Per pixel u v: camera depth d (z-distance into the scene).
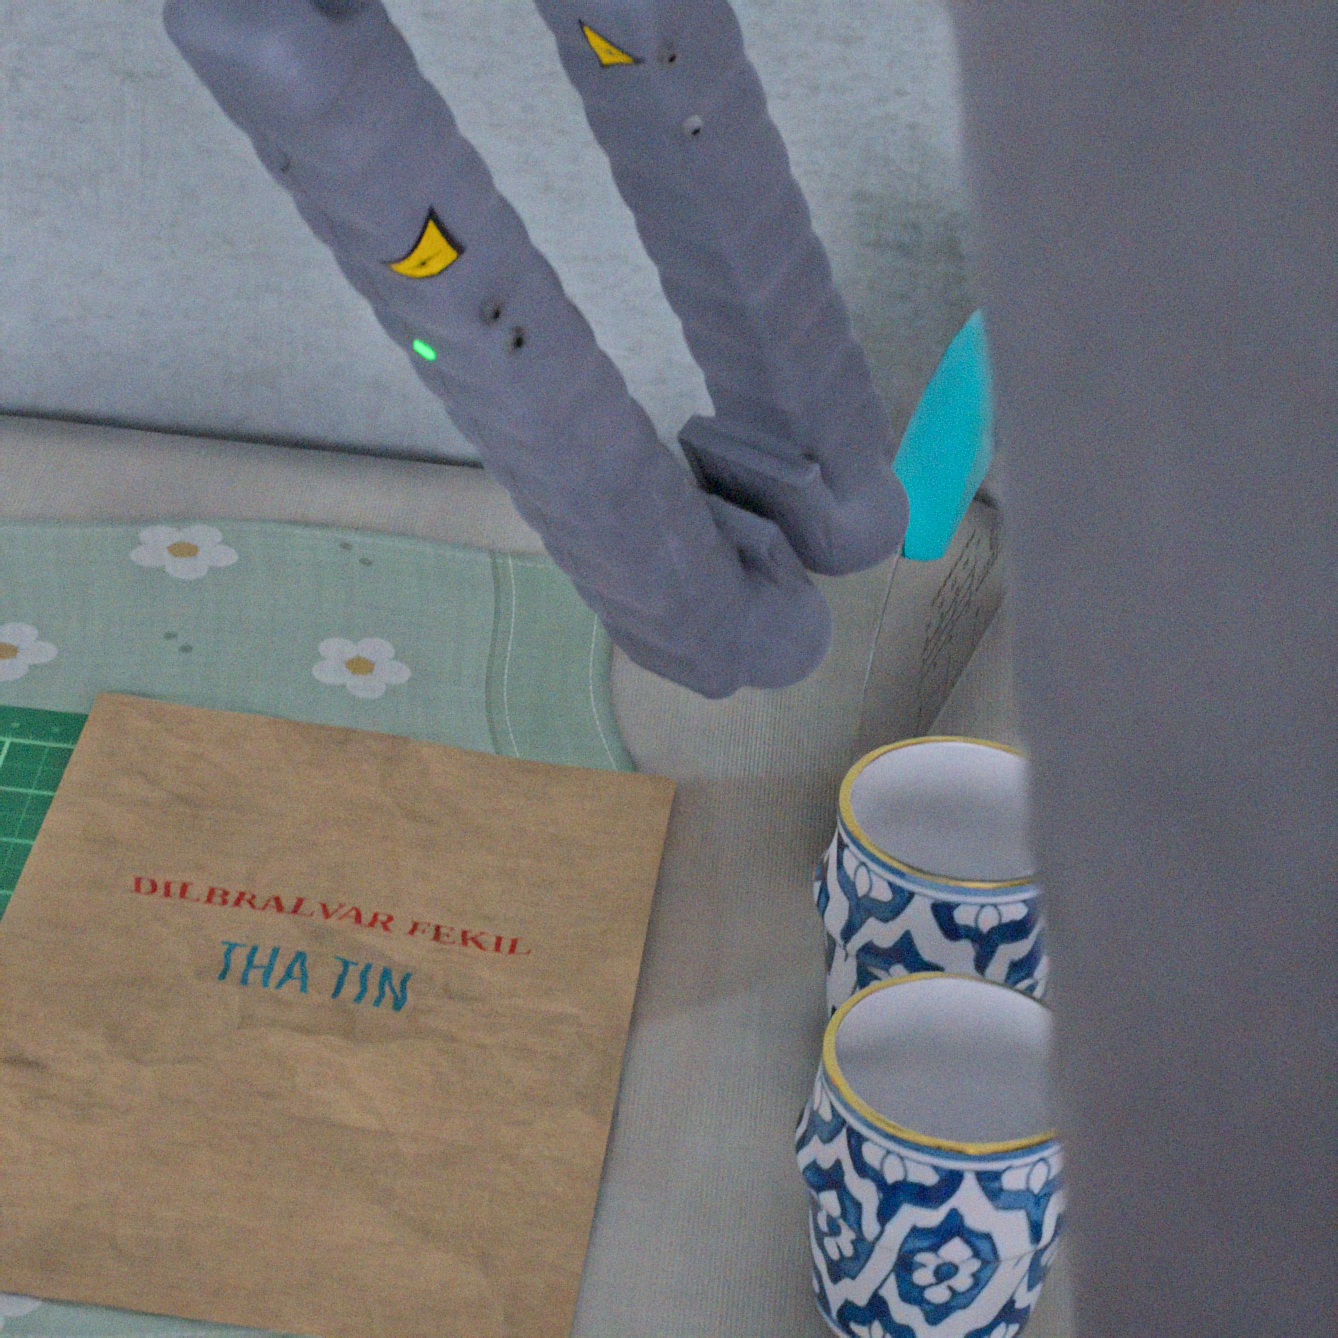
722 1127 1.065
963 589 1.225
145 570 1.272
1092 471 0.168
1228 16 0.151
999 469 0.181
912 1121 1.019
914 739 1.082
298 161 0.714
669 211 0.820
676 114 0.785
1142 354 0.162
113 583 1.264
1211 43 0.152
